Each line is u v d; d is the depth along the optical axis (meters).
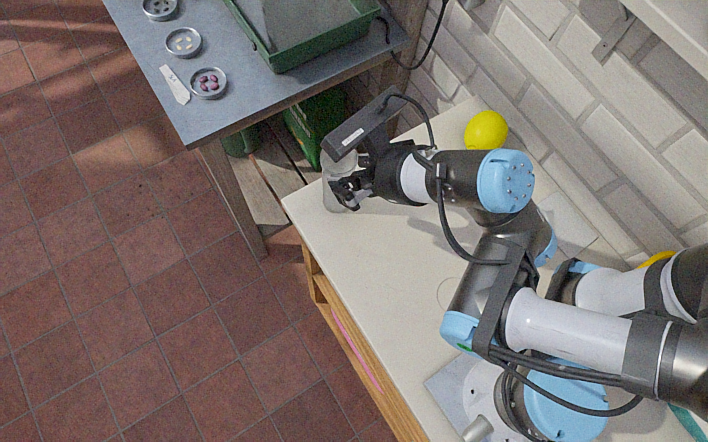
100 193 1.689
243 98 0.862
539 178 0.844
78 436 1.376
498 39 0.795
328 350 1.517
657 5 0.431
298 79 0.887
